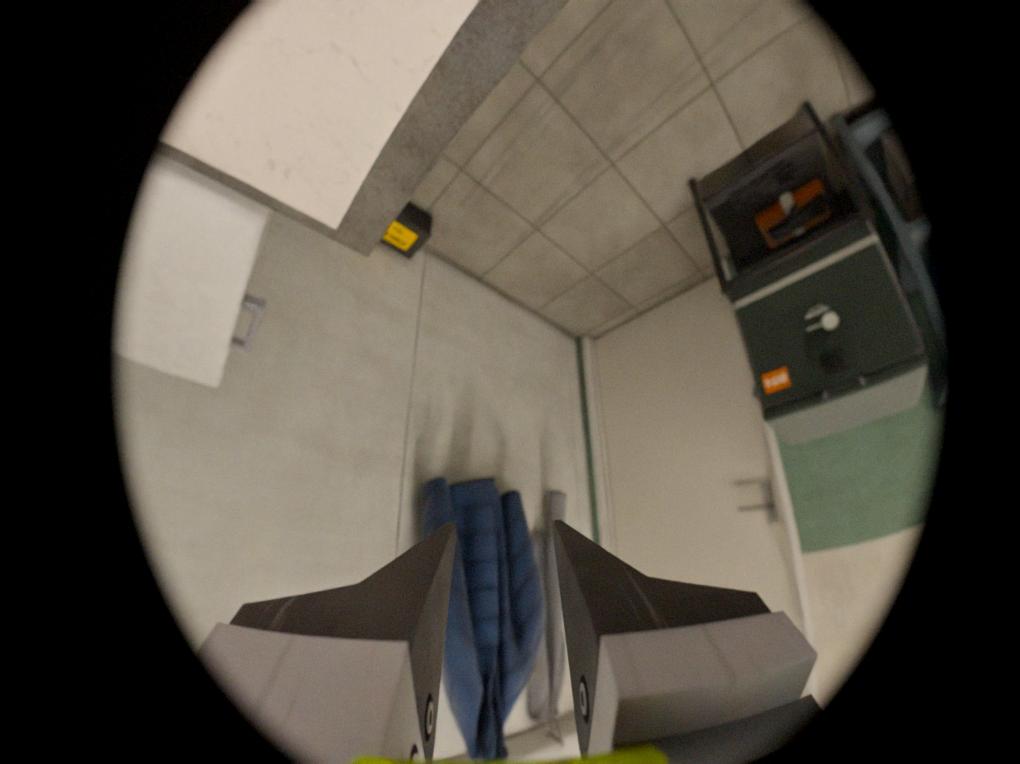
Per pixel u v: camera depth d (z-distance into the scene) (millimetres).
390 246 1497
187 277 462
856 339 878
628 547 1833
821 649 1086
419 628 67
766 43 953
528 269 1793
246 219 395
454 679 961
